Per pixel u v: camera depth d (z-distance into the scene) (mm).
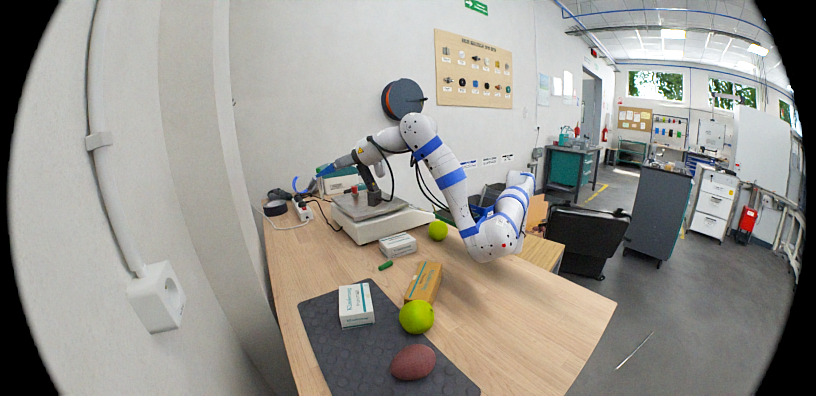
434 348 405
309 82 1523
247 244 503
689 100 4065
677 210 1362
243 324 513
